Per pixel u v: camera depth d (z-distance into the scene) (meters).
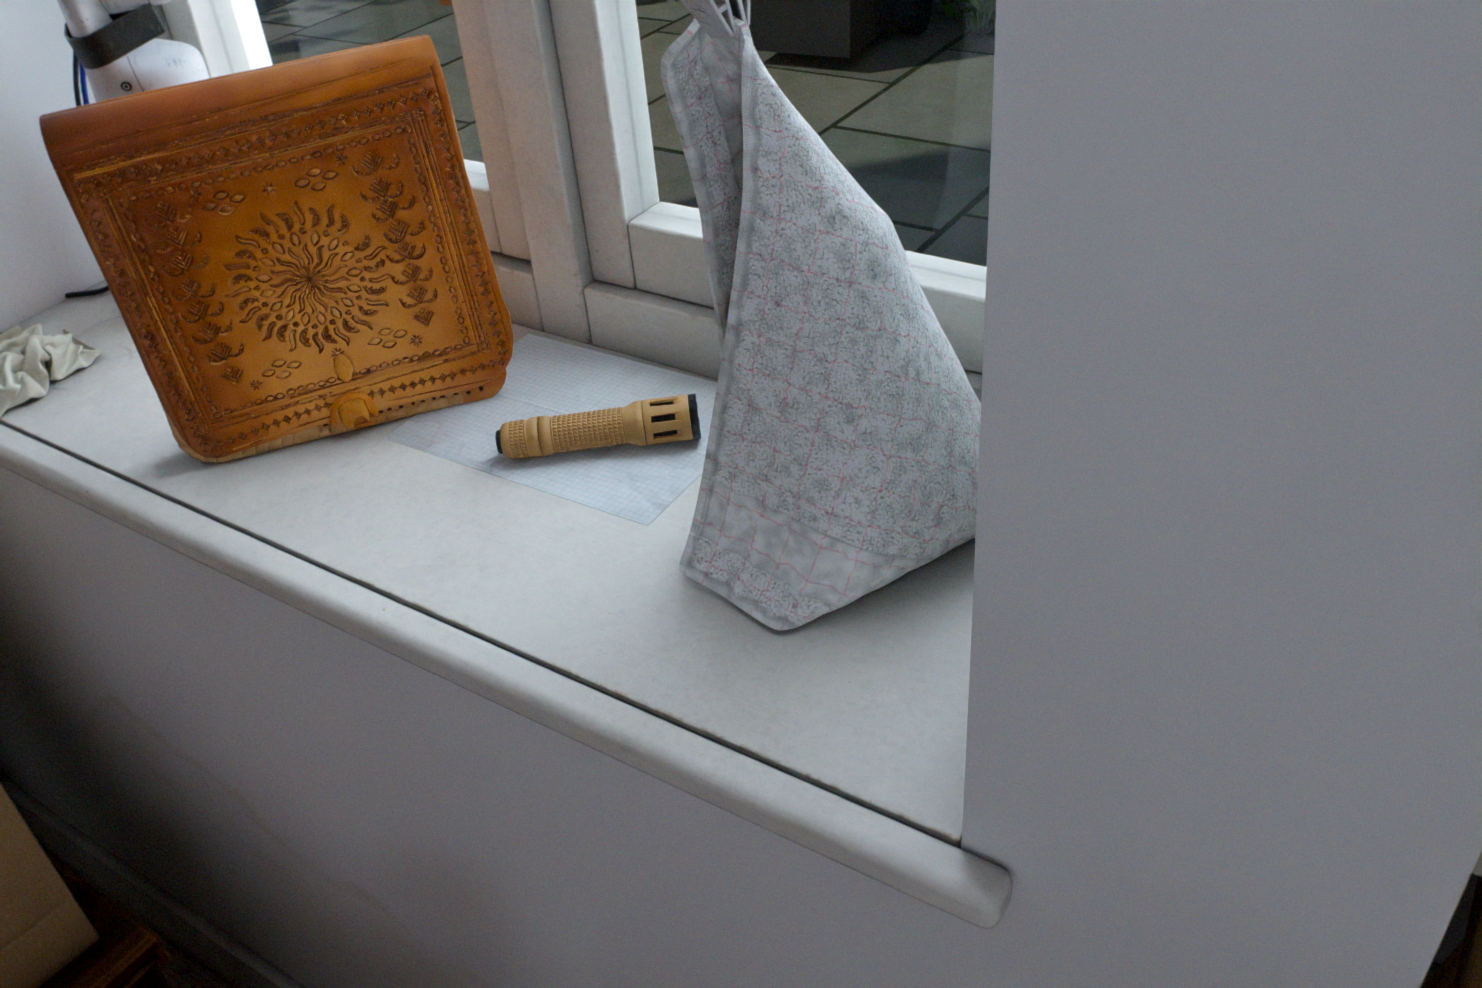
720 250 0.720
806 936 0.737
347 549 0.825
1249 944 0.535
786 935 0.750
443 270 0.891
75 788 1.528
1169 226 0.382
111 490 0.901
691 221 0.938
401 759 0.920
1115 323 0.410
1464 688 0.412
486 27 0.913
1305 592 0.426
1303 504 0.408
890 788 0.634
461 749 0.855
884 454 0.703
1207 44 0.347
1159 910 0.555
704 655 0.721
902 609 0.739
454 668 0.735
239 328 0.863
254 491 0.886
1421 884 0.466
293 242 0.844
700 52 0.638
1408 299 0.354
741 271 0.674
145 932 1.150
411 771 0.922
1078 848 0.562
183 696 1.113
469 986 1.115
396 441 0.924
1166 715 0.491
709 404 0.933
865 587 0.728
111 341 1.088
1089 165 0.386
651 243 0.943
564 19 0.870
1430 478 0.379
